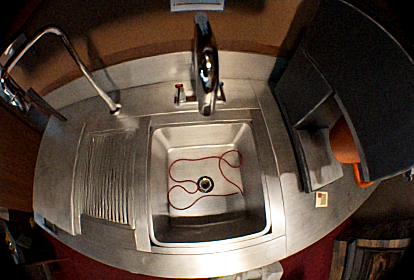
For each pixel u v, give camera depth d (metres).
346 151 0.190
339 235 0.815
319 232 0.242
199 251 0.239
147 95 0.420
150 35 0.280
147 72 0.390
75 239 0.193
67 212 0.217
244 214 0.420
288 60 0.372
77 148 0.312
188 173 0.478
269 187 0.310
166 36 0.295
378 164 0.086
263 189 0.309
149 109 0.395
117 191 0.289
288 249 0.232
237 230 0.310
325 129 0.352
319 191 0.300
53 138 0.317
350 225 0.833
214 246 0.246
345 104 0.159
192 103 0.400
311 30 0.185
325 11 0.117
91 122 0.369
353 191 0.287
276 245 0.241
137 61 0.340
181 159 0.493
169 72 0.408
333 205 0.275
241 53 0.360
